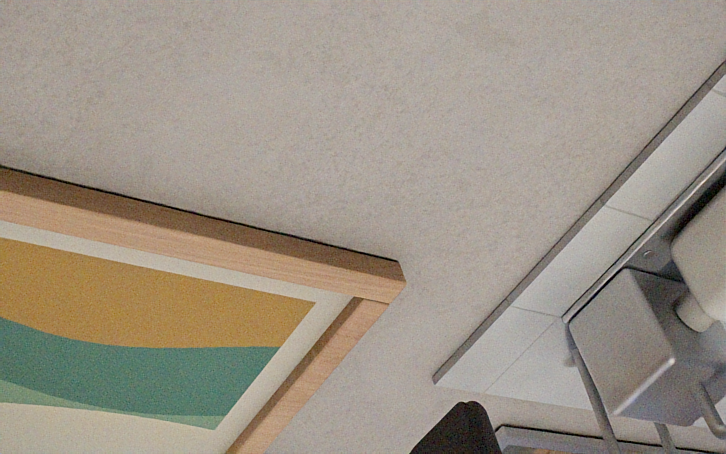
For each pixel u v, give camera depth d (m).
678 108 0.655
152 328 0.659
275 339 0.699
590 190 0.690
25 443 0.710
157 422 0.731
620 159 0.676
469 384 0.802
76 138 0.552
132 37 0.517
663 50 0.616
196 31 0.524
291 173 0.610
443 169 0.640
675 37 0.611
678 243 0.704
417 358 0.774
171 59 0.532
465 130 0.622
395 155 0.621
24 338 0.635
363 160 0.618
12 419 0.688
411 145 0.619
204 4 0.514
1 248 0.579
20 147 0.546
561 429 0.906
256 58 0.546
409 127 0.608
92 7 0.499
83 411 0.701
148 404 0.714
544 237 0.712
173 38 0.524
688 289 0.720
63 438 0.717
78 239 0.589
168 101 0.551
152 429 0.735
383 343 0.750
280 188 0.616
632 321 0.714
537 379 0.822
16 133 0.539
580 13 0.580
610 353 0.723
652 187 0.691
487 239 0.698
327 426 0.808
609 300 0.734
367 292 0.672
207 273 0.636
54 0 0.491
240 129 0.577
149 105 0.549
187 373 0.700
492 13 0.565
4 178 0.545
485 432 0.119
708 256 0.682
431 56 0.575
